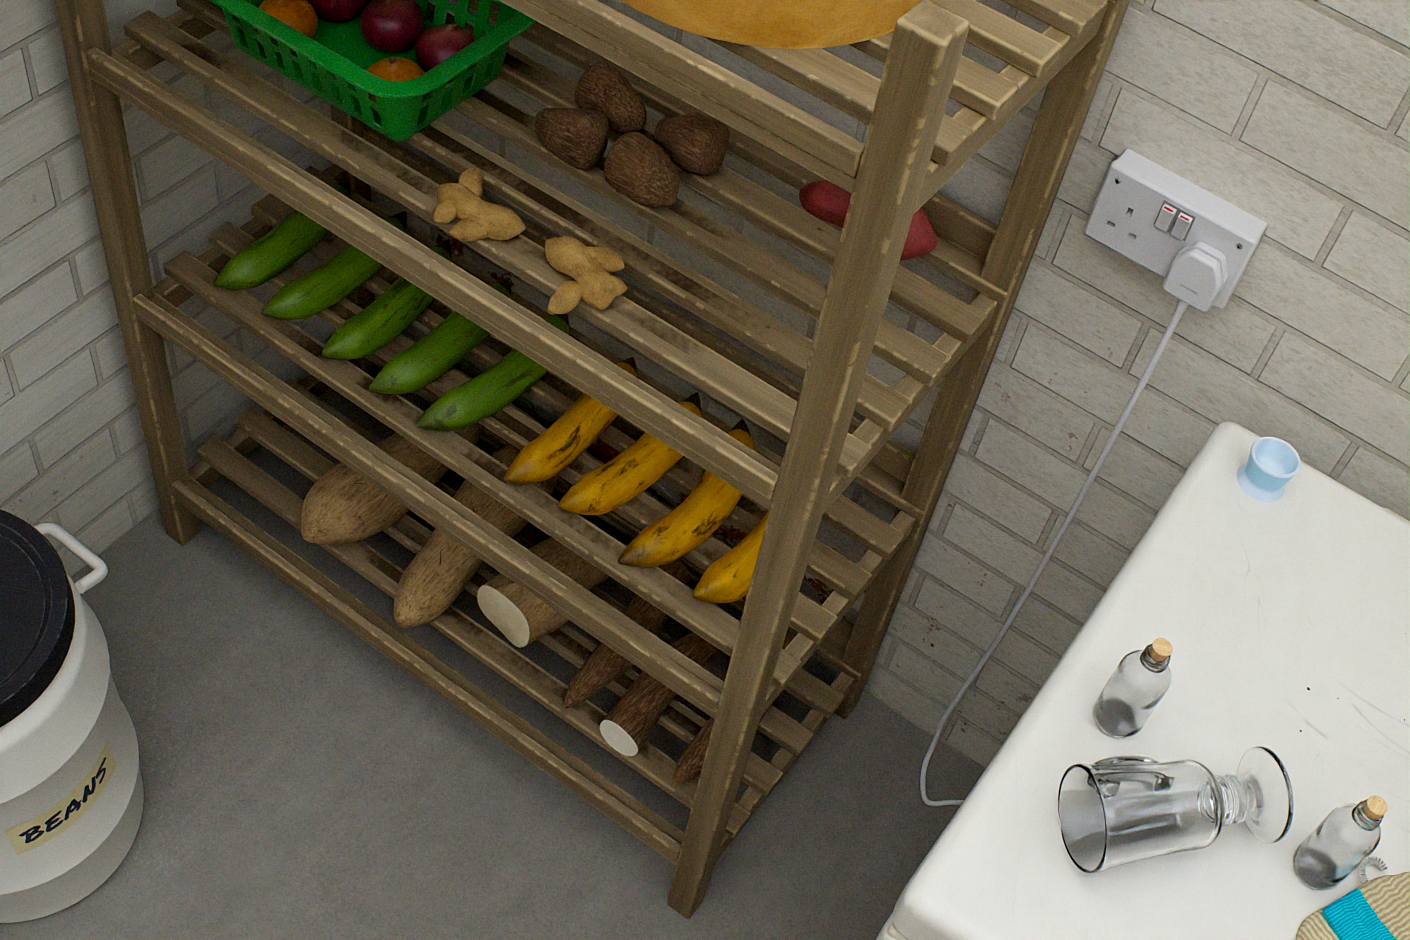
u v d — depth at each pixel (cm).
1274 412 148.1
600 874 193.9
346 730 201.3
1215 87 131.3
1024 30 118.1
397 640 197.2
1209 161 136.0
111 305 187.1
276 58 154.0
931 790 208.1
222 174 192.1
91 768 166.2
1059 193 147.5
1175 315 142.0
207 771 194.6
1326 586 129.3
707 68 105.7
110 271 176.7
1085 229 144.0
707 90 106.6
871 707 215.1
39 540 160.1
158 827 188.8
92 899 181.6
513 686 209.1
